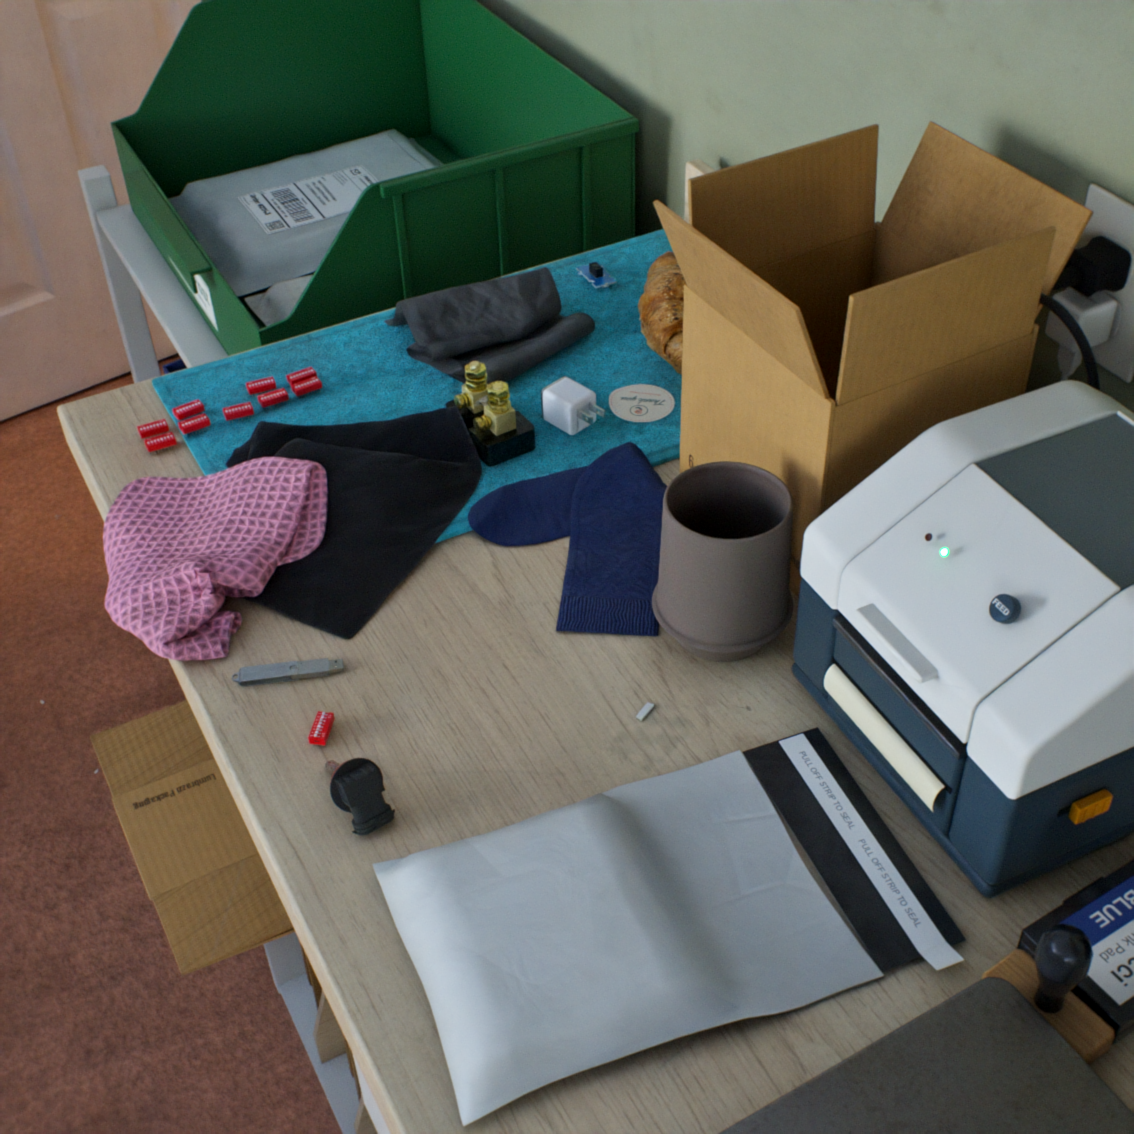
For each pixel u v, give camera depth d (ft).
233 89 5.567
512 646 3.101
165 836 3.713
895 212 3.281
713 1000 2.388
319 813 2.777
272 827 2.755
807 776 2.789
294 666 3.047
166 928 3.504
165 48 8.350
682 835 2.699
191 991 5.935
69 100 8.179
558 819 2.630
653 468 3.491
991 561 2.513
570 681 3.019
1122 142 2.975
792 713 2.934
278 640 3.135
